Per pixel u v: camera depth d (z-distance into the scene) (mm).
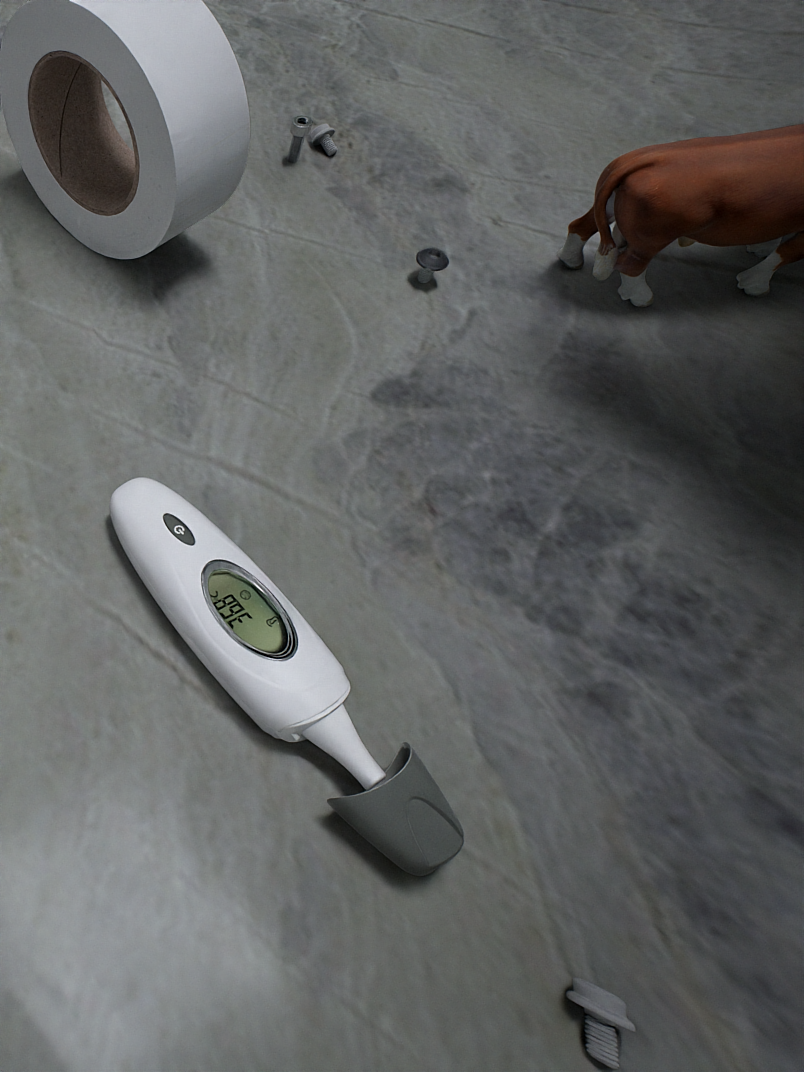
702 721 329
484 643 345
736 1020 286
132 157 472
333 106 532
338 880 301
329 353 427
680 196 389
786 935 297
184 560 338
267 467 392
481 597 356
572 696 334
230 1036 278
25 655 346
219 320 440
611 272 427
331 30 575
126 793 317
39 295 453
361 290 449
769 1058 282
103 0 383
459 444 396
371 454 394
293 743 326
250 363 425
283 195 490
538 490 382
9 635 351
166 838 309
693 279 447
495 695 334
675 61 541
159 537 345
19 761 324
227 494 385
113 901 299
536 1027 281
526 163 498
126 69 380
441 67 550
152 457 396
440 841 288
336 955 289
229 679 323
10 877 303
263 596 333
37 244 474
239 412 409
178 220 412
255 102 536
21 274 462
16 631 352
